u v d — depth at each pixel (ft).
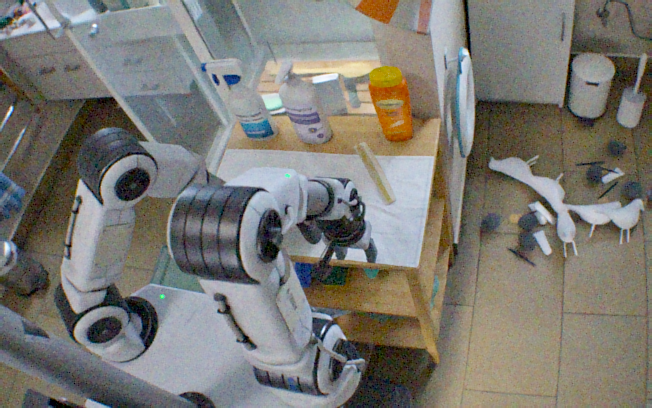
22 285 7.176
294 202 1.868
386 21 2.994
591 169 6.310
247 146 4.456
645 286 5.564
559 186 6.254
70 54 7.118
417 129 4.166
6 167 7.606
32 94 8.011
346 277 4.652
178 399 2.346
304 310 1.984
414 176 3.925
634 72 7.274
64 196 8.399
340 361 2.203
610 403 4.968
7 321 1.400
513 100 7.409
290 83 3.782
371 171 4.017
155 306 2.972
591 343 5.383
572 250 6.034
